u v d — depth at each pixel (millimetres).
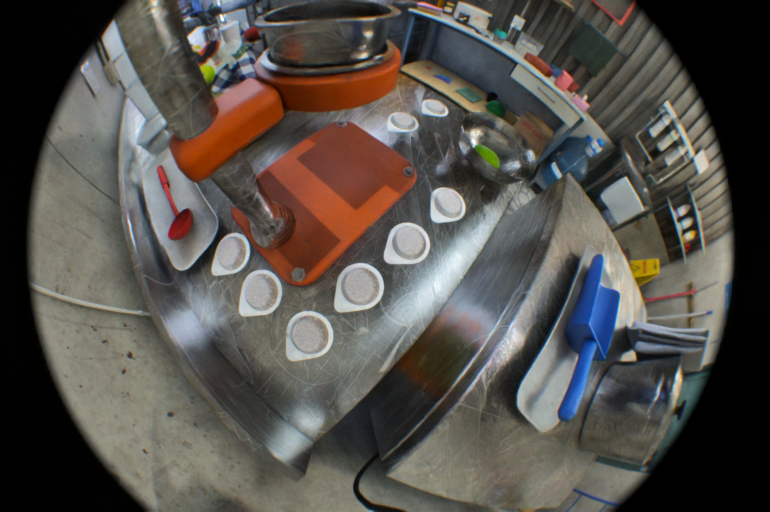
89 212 89
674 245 657
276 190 254
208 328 203
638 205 761
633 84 412
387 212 281
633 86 424
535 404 165
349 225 252
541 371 178
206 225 239
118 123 210
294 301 232
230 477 75
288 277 224
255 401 174
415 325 242
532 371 178
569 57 735
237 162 121
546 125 1258
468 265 274
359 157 284
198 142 81
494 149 343
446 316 385
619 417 94
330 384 209
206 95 69
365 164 281
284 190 255
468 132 328
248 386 188
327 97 108
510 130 310
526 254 276
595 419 136
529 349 188
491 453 145
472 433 154
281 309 227
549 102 890
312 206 253
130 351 88
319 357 217
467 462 141
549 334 181
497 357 183
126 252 159
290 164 268
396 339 234
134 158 232
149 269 161
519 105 1428
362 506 129
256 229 205
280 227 217
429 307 251
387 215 280
